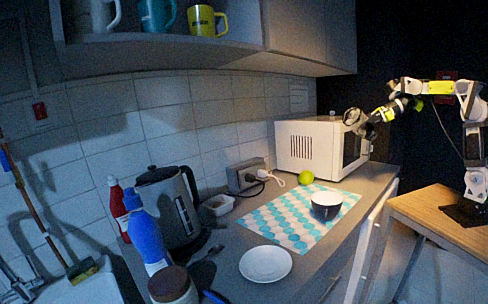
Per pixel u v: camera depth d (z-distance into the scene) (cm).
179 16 55.1
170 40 36.1
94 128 49.4
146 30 34.0
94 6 24.5
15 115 32.7
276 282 42.2
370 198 73.3
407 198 65.0
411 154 179.4
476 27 96.6
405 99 58.4
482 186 43.3
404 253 163.0
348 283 86.4
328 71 96.2
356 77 108.3
